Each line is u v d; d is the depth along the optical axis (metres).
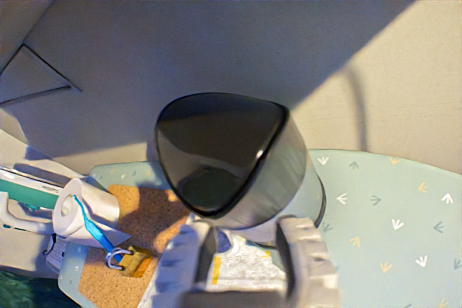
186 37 0.235
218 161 0.157
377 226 0.253
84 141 0.533
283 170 0.158
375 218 0.259
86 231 0.353
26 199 0.467
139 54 0.263
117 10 0.205
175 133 0.187
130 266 0.332
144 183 0.465
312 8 0.184
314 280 0.085
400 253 0.227
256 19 0.205
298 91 0.286
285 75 0.266
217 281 0.276
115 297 0.360
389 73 0.229
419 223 0.231
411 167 0.263
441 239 0.210
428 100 0.247
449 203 0.221
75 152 0.620
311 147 0.403
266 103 0.189
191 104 0.197
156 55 0.262
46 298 0.587
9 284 0.464
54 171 0.745
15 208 0.594
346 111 0.303
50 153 0.678
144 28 0.227
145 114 0.385
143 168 0.488
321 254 0.099
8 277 0.468
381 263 0.232
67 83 0.320
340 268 0.251
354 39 0.203
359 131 0.337
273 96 0.303
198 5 0.198
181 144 0.182
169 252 0.107
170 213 0.394
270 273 0.257
